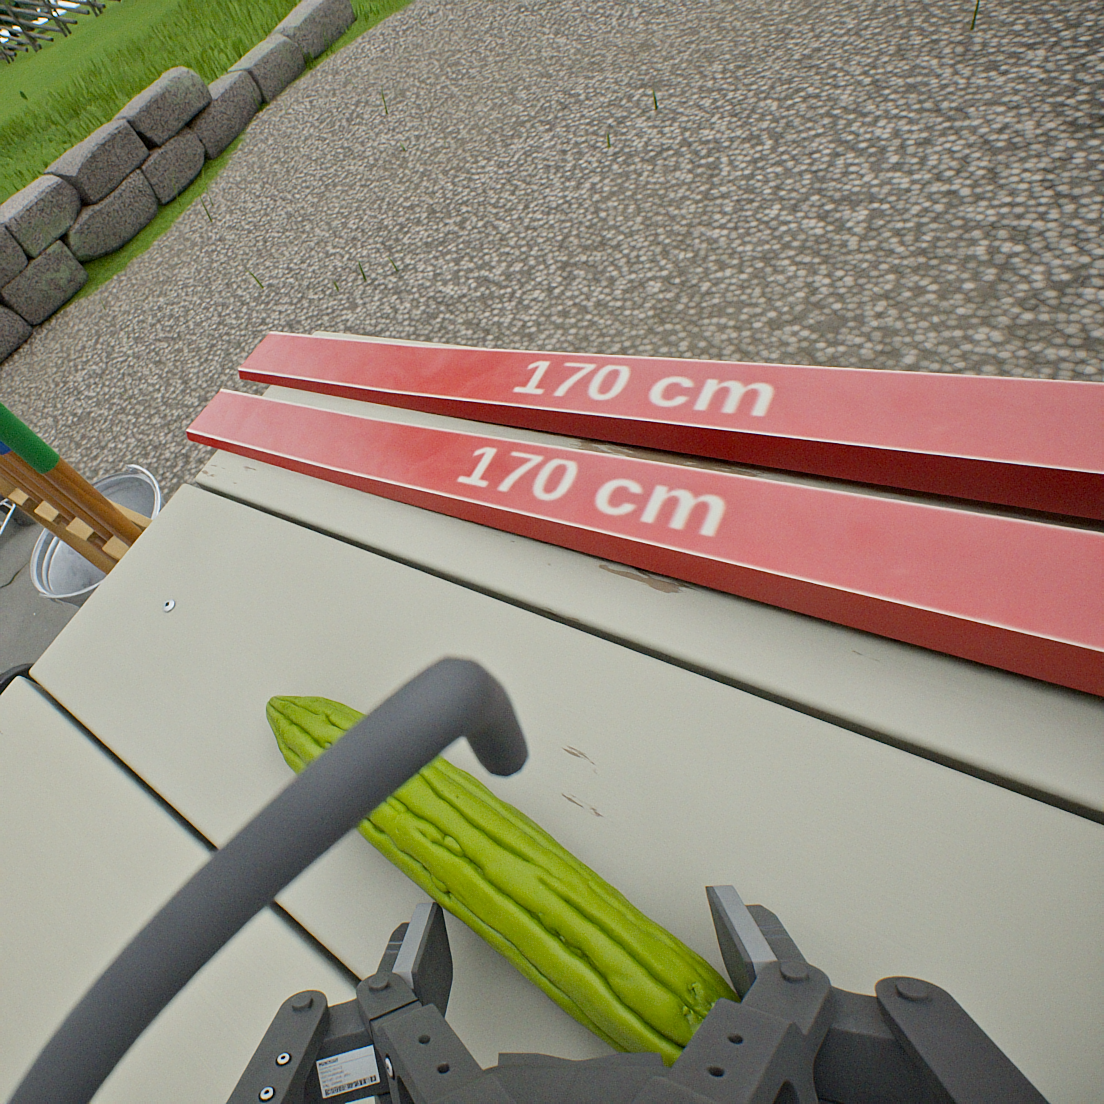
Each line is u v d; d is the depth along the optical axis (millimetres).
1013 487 203
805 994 125
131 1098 210
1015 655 178
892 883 171
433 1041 124
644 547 238
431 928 178
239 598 326
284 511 353
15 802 303
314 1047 140
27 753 319
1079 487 193
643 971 154
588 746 220
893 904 168
